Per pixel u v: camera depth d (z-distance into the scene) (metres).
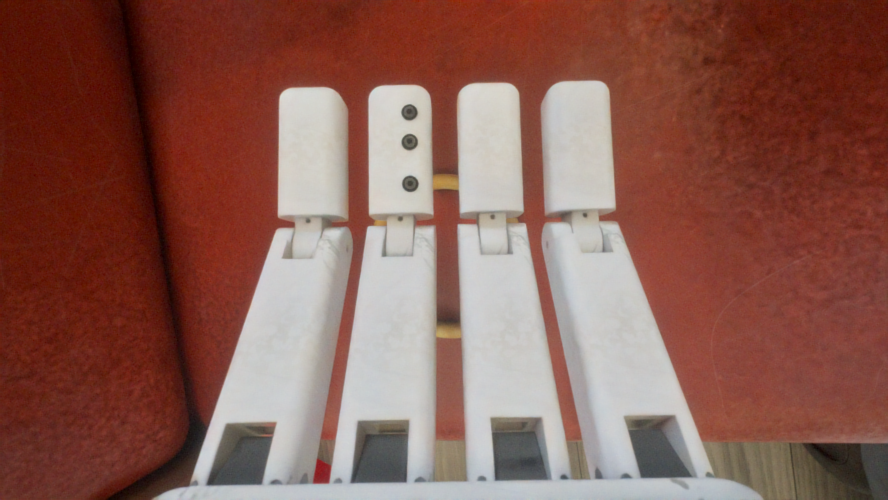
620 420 0.055
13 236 0.156
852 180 0.140
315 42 0.194
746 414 0.157
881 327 0.141
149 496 0.183
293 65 0.198
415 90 0.079
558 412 0.056
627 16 0.156
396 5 0.182
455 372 0.186
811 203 0.144
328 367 0.068
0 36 0.159
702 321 0.156
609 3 0.158
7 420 0.148
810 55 0.141
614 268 0.071
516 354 0.061
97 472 0.171
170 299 0.235
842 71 0.139
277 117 0.203
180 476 0.197
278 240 0.076
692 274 0.156
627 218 0.161
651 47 0.155
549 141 0.081
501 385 0.058
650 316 0.065
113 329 0.183
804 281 0.146
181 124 0.220
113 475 0.176
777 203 0.147
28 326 0.156
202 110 0.215
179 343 0.235
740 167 0.149
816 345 0.147
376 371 0.060
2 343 0.149
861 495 0.522
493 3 0.170
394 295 0.068
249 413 0.056
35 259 0.161
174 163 0.223
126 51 0.214
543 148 0.086
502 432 0.058
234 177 0.212
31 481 0.152
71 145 0.177
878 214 0.139
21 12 0.167
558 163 0.079
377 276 0.070
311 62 0.195
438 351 0.187
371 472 0.052
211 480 0.052
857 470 0.393
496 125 0.078
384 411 0.056
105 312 0.181
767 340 0.151
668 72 0.154
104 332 0.180
